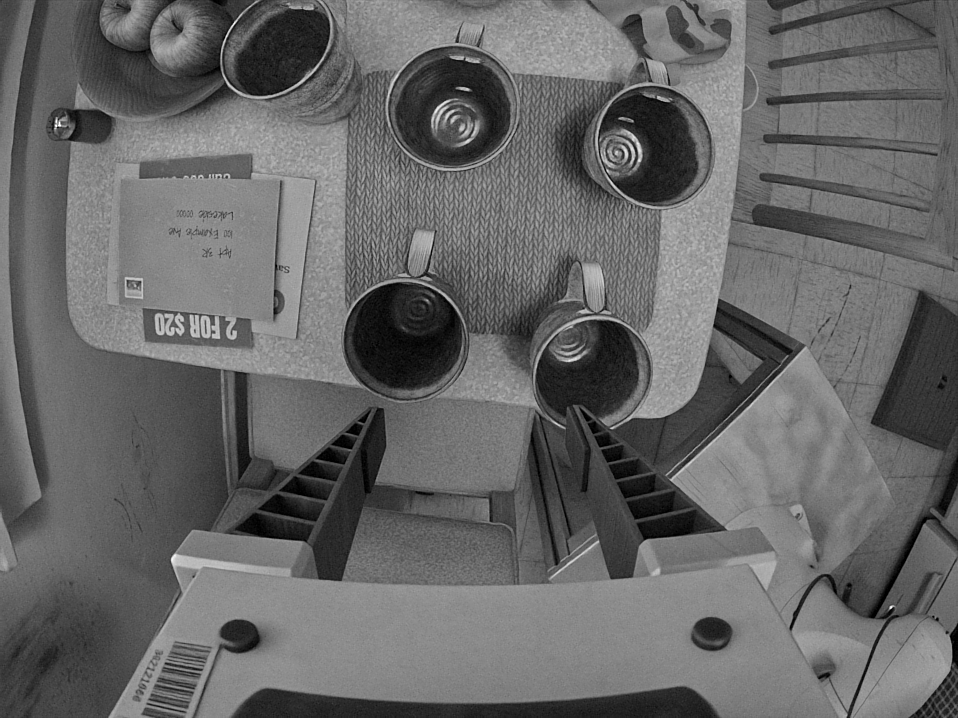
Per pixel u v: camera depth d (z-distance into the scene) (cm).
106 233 50.8
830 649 41.6
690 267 50.3
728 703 5.3
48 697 47.4
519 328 51.9
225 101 47.1
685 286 50.8
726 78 45.0
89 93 39.6
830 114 111.3
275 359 54.0
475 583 66.3
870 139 50.9
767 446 64.0
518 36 45.0
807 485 65.6
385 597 7.9
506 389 54.1
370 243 50.2
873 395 131.6
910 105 107.6
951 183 38.2
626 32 44.4
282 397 83.5
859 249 120.5
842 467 64.8
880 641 36.5
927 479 139.5
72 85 49.6
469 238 49.8
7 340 45.1
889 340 126.9
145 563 81.2
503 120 41.0
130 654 72.3
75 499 61.3
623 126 45.9
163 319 52.8
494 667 6.5
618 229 49.2
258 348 53.7
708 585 7.7
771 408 62.6
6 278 43.8
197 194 48.9
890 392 128.5
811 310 125.7
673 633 6.8
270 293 51.4
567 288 50.8
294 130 47.9
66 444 59.6
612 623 7.1
